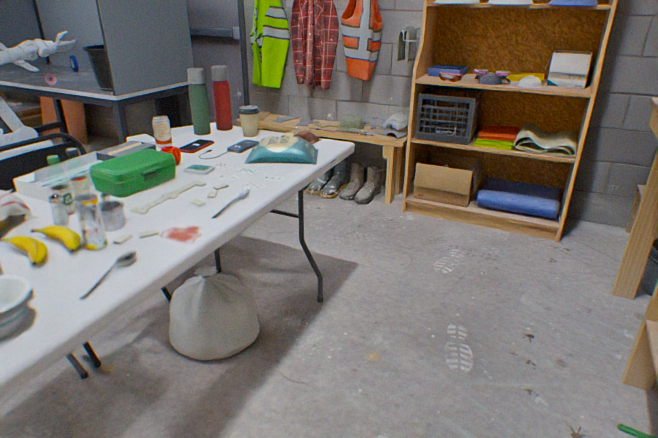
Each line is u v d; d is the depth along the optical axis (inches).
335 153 73.92
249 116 79.75
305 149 69.76
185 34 132.61
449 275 96.23
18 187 57.58
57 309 37.22
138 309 85.20
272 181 62.70
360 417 63.86
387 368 72.24
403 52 112.55
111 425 62.39
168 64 129.26
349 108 135.45
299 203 80.66
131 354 74.62
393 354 75.05
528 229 112.05
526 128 110.54
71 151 52.37
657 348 59.27
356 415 64.15
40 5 156.72
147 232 48.58
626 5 99.31
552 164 117.48
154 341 77.43
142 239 47.83
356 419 63.55
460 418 63.82
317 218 120.10
